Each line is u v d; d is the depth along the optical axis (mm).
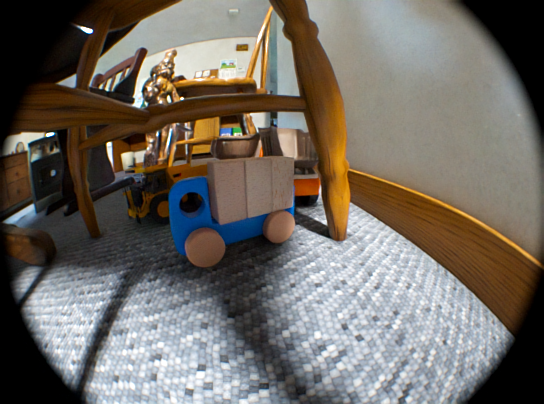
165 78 413
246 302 128
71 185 413
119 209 331
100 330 52
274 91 4483
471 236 89
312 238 231
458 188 117
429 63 96
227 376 61
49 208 235
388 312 100
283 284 150
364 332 89
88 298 75
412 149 193
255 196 187
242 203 180
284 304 126
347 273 158
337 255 190
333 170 167
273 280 155
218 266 173
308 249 206
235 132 2184
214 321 105
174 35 1347
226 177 162
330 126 143
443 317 68
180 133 2150
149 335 75
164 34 1207
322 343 87
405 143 205
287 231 221
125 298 101
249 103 137
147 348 63
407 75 150
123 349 51
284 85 949
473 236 86
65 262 96
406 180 216
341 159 165
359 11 153
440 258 136
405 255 171
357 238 224
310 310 119
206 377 57
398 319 90
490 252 56
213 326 100
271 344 89
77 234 178
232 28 1583
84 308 60
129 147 2131
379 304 112
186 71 1983
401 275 140
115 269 134
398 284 128
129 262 153
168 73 401
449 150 123
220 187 162
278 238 215
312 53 110
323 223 276
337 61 333
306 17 89
